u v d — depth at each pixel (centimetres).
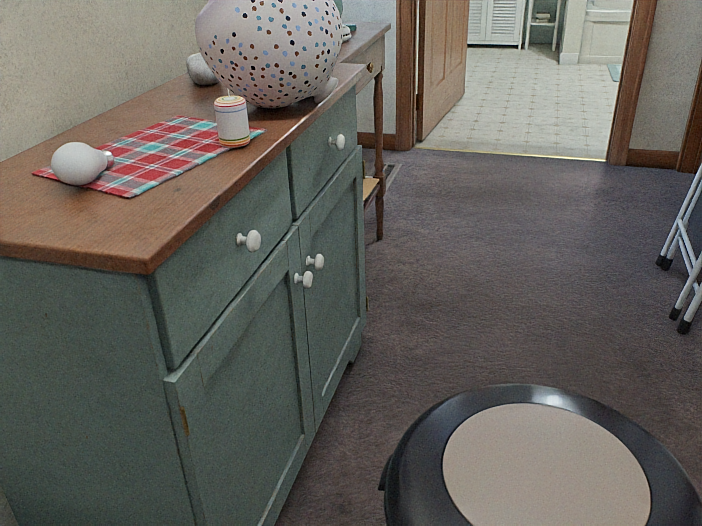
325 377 151.1
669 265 217.9
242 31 101.7
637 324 192.9
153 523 97.9
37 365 86.5
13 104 102.7
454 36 368.3
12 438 97.2
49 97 110.1
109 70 124.6
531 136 344.3
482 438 64.2
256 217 101.2
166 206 81.3
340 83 132.8
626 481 59.1
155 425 85.8
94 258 71.5
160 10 138.7
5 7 99.0
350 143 148.7
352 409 164.6
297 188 117.8
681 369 174.3
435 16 324.8
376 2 299.6
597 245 236.6
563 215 259.3
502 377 173.7
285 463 129.5
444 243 241.6
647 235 242.2
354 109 148.8
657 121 291.0
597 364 177.2
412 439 65.6
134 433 88.0
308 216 123.7
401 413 162.8
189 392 84.9
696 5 264.7
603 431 64.8
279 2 101.3
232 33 102.2
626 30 467.4
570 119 367.8
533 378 172.9
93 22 118.6
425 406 164.7
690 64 276.0
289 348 124.0
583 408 68.1
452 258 231.5
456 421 66.8
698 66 275.5
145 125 111.6
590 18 469.1
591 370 175.1
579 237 242.5
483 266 225.8
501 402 69.0
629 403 163.4
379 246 241.2
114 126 111.6
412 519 57.3
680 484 59.4
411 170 307.2
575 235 244.0
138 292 74.3
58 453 95.7
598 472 59.9
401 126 324.9
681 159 292.1
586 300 205.0
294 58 104.5
